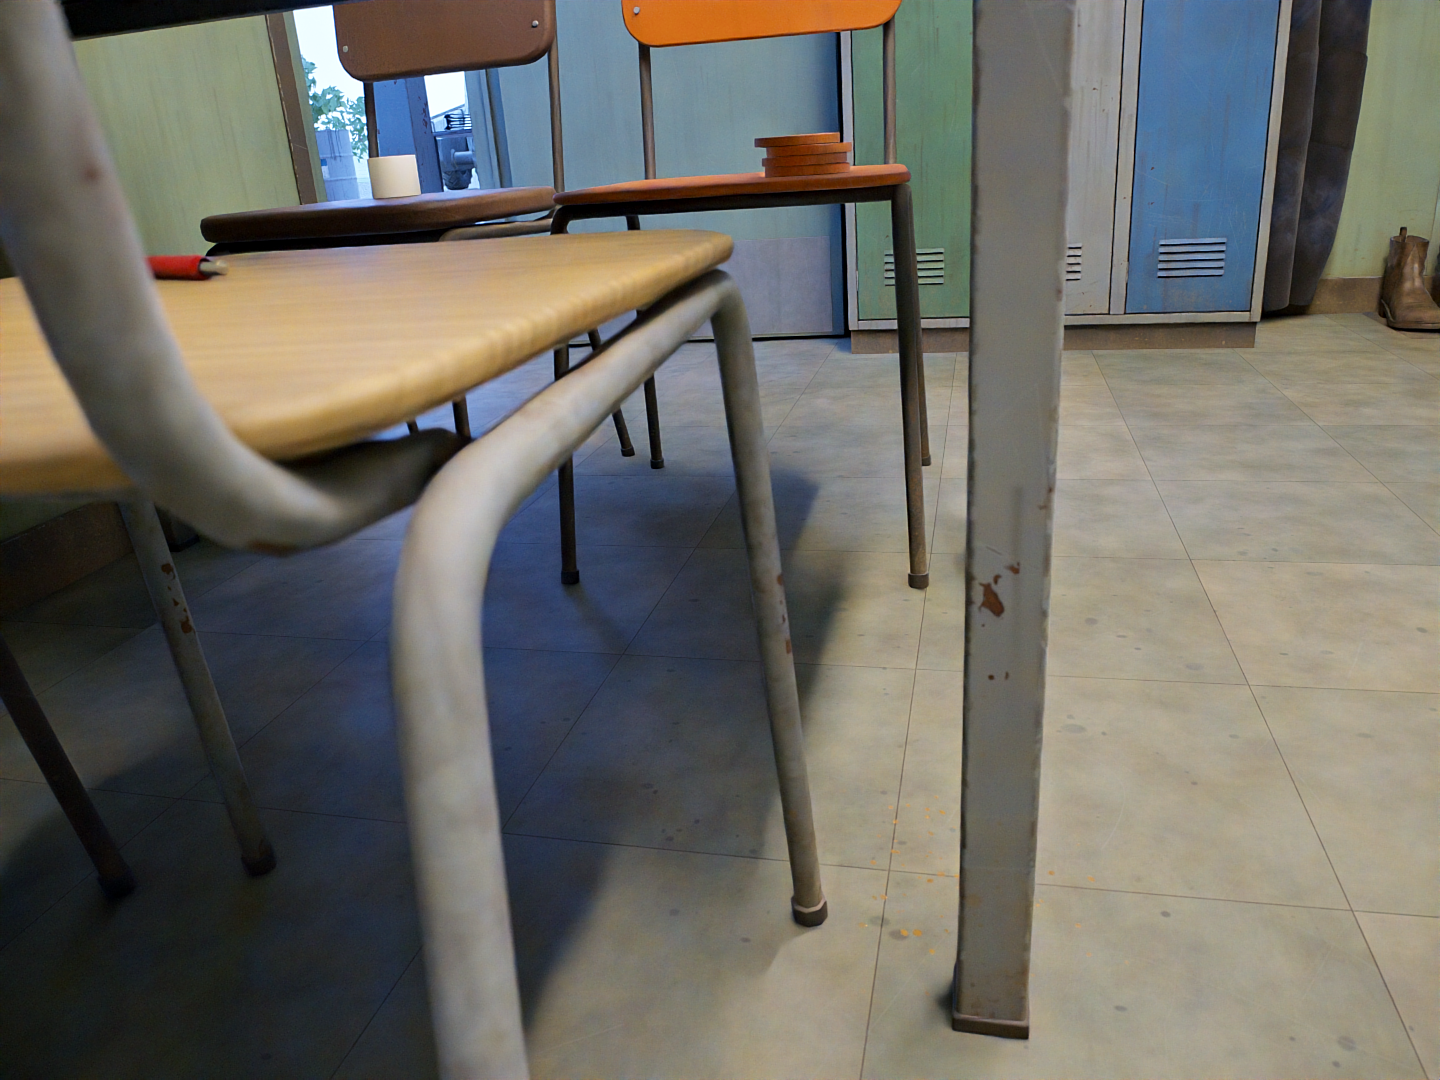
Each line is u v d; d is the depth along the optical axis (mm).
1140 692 929
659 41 1401
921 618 1102
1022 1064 567
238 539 181
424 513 216
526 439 246
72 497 266
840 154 1175
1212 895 680
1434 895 662
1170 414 1787
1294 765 808
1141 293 2252
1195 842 731
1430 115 2376
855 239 2352
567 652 1082
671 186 1119
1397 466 1456
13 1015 645
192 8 1176
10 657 672
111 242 145
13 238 140
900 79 2208
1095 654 1001
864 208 2322
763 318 2669
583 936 685
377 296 326
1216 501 1372
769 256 2609
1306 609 1059
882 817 785
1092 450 1621
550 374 2475
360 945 690
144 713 1015
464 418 1313
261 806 851
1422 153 2408
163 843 811
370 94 1650
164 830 827
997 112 416
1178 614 1069
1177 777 805
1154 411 1812
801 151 1155
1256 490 1402
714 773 855
